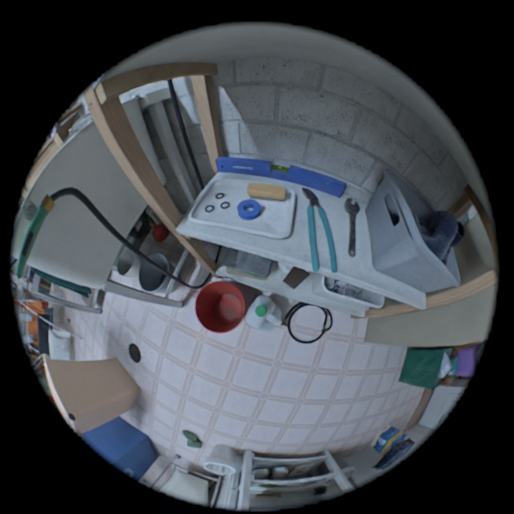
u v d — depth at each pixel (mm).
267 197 302
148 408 441
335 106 133
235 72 97
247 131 277
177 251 864
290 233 292
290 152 310
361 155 221
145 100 91
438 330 155
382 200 222
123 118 53
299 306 722
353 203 335
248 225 297
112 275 805
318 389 548
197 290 771
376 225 255
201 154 384
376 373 528
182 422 438
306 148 283
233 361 633
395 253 181
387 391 435
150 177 174
